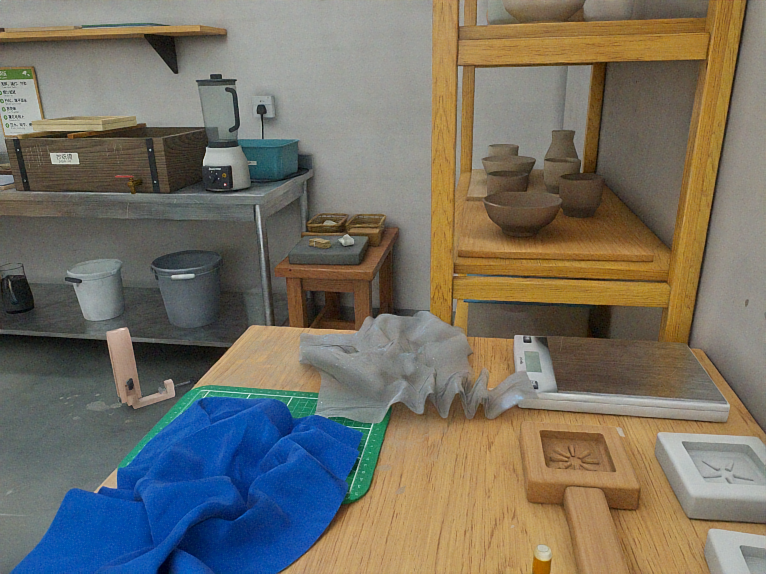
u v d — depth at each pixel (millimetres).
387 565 443
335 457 541
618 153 1333
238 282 2867
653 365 680
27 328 2487
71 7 2556
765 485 497
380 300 2682
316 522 479
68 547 463
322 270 2089
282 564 444
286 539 467
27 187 2191
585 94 1832
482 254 893
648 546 455
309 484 497
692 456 536
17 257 3040
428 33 2345
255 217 2119
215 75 2023
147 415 2145
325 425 577
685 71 894
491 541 463
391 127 2493
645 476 533
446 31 744
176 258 2567
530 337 758
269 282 2203
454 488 523
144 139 2049
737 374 672
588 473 498
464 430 607
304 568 442
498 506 500
